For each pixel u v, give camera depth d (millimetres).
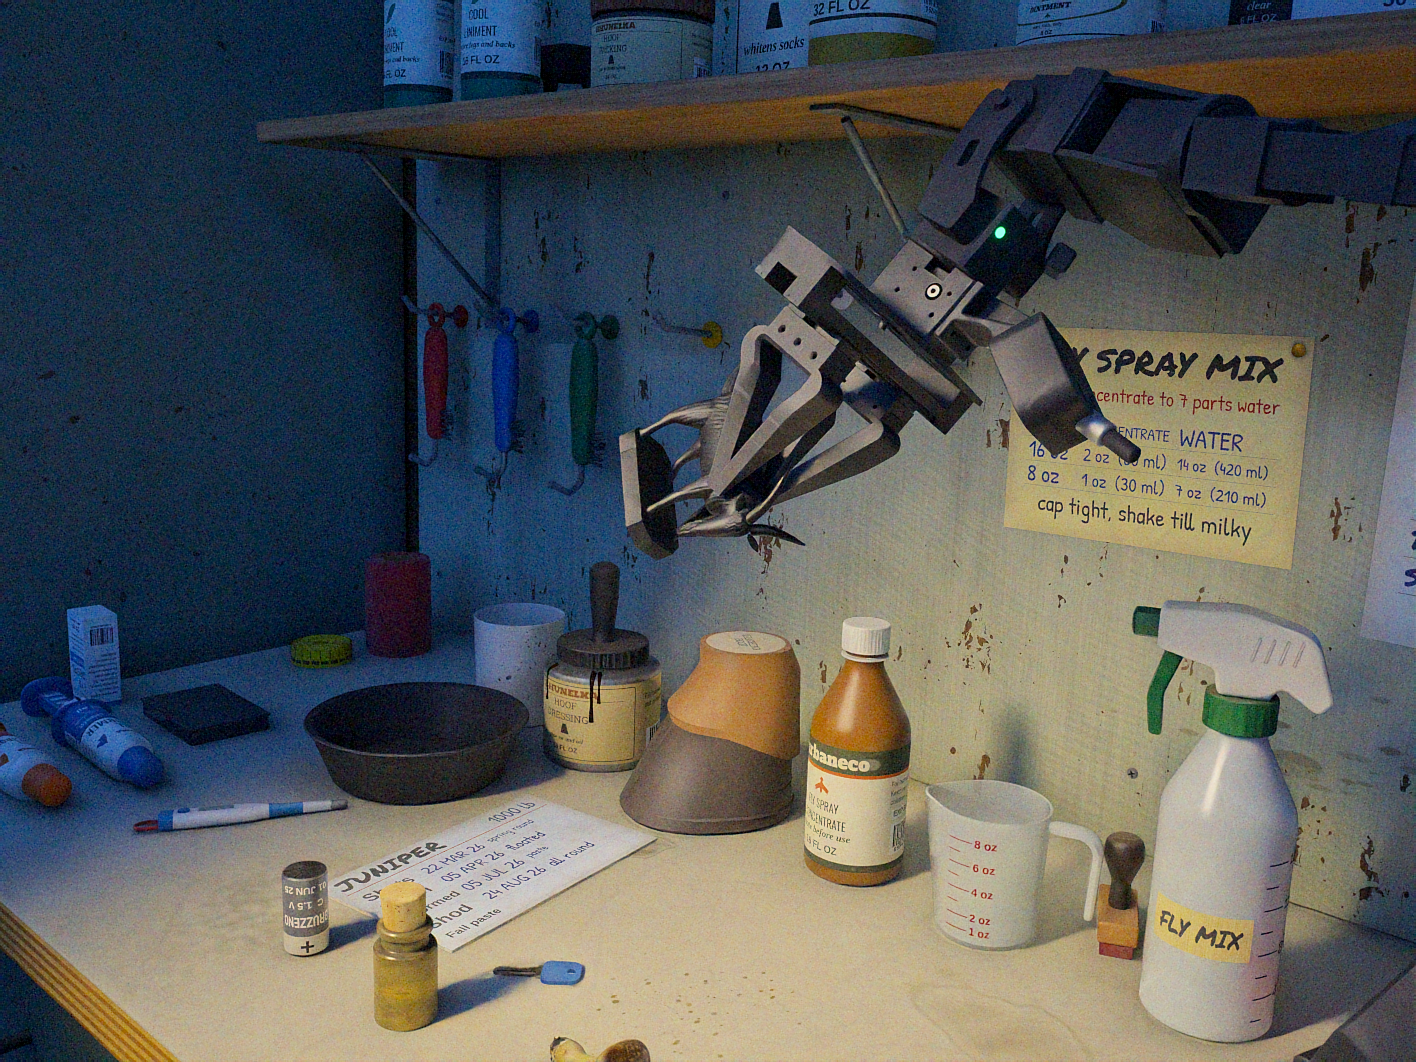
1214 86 694
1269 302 829
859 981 753
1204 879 688
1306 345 816
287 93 1321
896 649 1056
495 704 1089
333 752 966
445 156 1259
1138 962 785
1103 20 707
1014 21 922
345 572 1462
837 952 785
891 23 821
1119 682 929
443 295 1397
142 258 1237
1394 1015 414
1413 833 809
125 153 1210
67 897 817
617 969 757
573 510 1298
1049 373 519
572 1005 718
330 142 1185
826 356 563
